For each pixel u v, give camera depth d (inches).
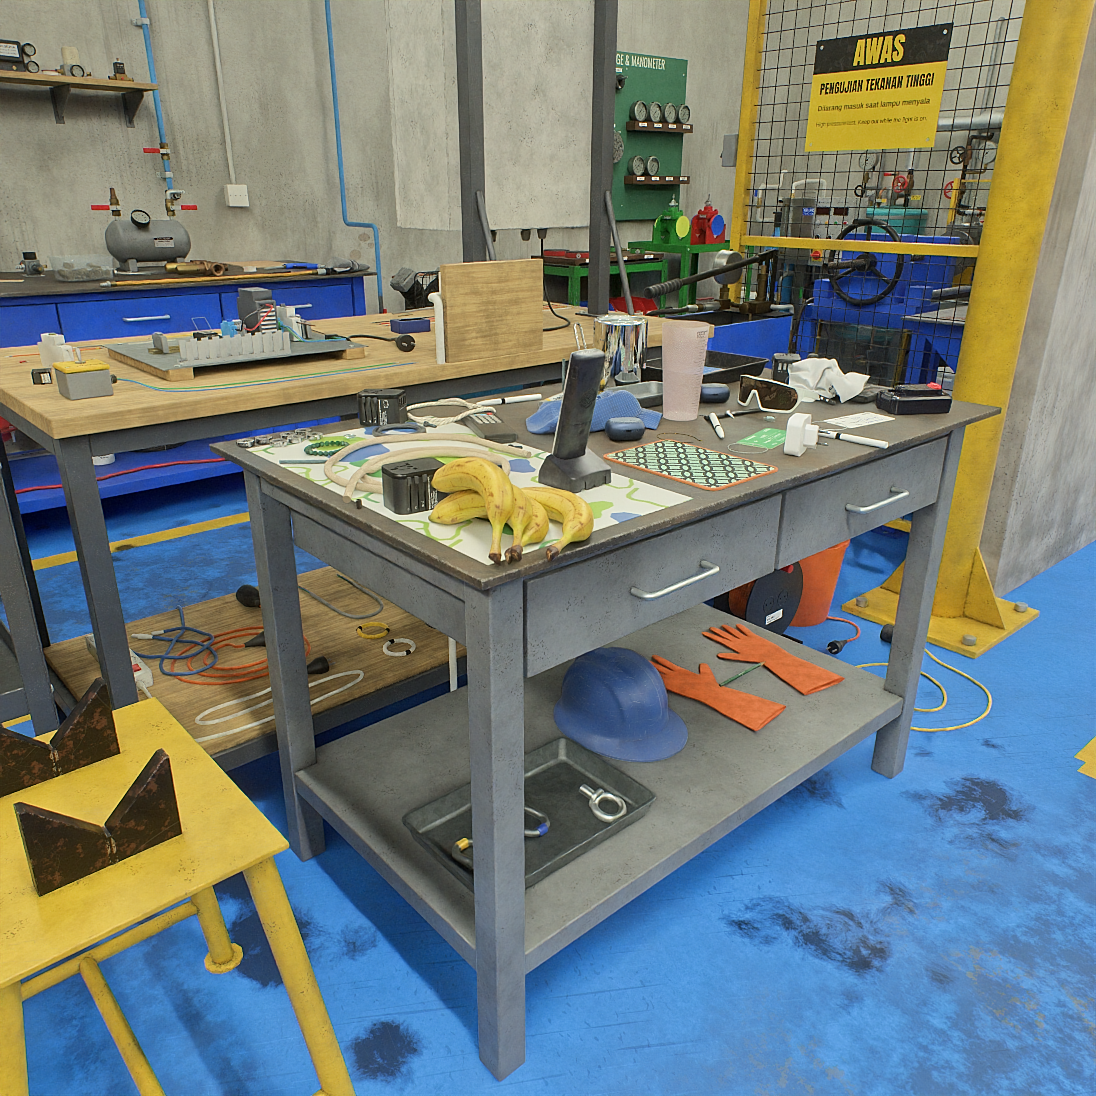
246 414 59.89
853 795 74.60
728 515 50.02
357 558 52.49
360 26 159.99
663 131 208.44
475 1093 50.26
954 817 72.17
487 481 38.88
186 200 149.17
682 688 73.99
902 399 63.11
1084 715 86.18
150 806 37.71
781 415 63.49
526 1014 54.91
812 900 63.70
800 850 68.41
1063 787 75.92
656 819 59.45
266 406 59.82
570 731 67.99
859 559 121.50
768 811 72.60
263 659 77.06
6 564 48.53
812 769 66.28
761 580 91.05
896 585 109.29
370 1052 52.57
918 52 100.45
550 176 85.77
